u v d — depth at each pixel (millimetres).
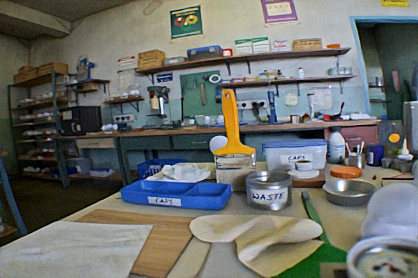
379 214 163
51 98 2821
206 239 244
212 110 2403
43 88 3065
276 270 173
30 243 208
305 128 1638
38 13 2242
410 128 468
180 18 2390
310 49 1896
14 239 1143
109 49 2670
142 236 248
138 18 2525
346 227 239
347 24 1960
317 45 1887
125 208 357
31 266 167
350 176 425
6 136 2747
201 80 2398
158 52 2323
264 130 1716
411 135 467
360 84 2010
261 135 2316
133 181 2305
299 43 1930
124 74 2642
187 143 1875
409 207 147
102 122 2800
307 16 2053
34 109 3169
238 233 243
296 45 1941
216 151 427
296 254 197
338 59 1963
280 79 1998
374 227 165
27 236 227
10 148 2795
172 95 2511
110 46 2662
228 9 2246
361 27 3725
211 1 2280
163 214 331
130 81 2629
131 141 2012
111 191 2360
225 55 2129
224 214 322
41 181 2769
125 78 2643
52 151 2789
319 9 2009
